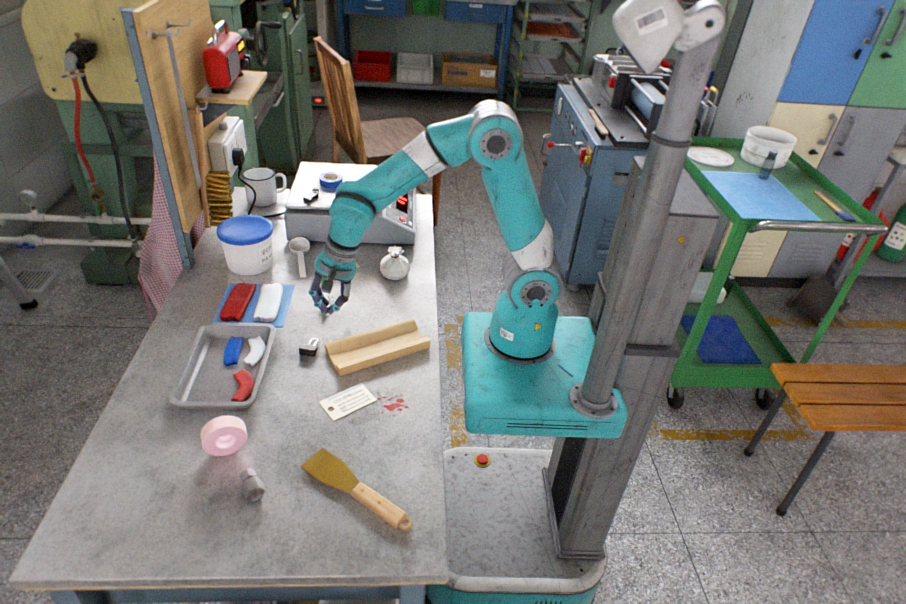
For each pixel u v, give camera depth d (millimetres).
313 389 1131
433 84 4636
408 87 4600
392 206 1575
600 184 2507
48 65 2129
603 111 2647
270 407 1087
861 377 1846
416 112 4685
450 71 4595
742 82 2664
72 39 2082
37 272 2677
